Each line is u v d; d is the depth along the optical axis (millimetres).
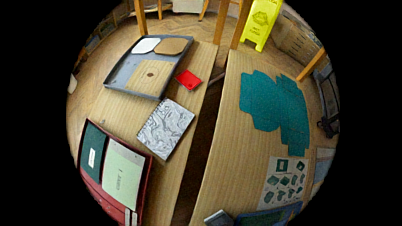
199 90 472
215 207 303
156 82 452
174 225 379
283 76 587
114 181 268
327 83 631
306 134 444
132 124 390
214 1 1170
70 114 506
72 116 506
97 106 395
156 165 346
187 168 533
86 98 601
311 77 1061
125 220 205
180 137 394
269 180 350
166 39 576
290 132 438
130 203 246
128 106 416
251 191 332
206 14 1323
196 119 424
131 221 217
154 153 362
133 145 361
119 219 201
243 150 395
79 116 528
